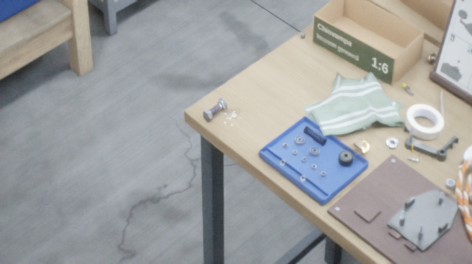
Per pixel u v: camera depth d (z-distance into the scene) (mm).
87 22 3523
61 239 3032
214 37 3785
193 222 3088
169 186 3203
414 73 2296
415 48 2287
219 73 3626
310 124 2157
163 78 3605
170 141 3359
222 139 2131
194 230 3063
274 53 2350
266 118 2181
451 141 2107
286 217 3104
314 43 2379
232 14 3895
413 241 1896
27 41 3374
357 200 1986
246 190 3190
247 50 3726
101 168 3262
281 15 3890
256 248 3010
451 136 2137
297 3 3950
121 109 3479
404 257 1875
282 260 2742
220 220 2380
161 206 3138
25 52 3387
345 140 2129
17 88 3563
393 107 2175
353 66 2315
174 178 3230
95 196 3168
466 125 2164
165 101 3511
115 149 3329
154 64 3664
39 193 3176
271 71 2300
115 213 3114
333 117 2150
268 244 3021
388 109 2170
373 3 2513
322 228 1971
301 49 2362
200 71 3634
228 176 3237
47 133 3387
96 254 2989
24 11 3454
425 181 2025
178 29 3822
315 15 2338
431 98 2231
